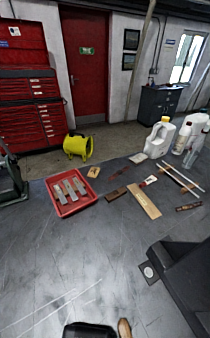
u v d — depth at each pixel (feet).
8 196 1.999
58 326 1.141
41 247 1.605
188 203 2.145
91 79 9.547
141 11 7.952
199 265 0.783
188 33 10.120
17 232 1.733
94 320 1.172
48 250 1.582
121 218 1.918
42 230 1.760
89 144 7.699
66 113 9.631
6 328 1.126
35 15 6.320
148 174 2.654
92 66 9.083
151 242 1.678
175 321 1.179
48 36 6.920
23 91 5.640
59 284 1.350
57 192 2.136
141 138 9.778
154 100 9.720
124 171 2.671
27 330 1.121
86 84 9.593
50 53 7.343
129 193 2.273
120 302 1.262
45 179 2.295
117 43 8.401
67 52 8.092
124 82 10.090
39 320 1.164
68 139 6.906
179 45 10.380
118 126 11.359
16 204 2.054
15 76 5.206
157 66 10.452
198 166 2.891
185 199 2.204
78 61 8.583
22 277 1.385
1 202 2.009
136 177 2.579
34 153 7.971
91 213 1.967
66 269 1.446
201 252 0.743
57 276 1.398
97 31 8.096
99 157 7.817
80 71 8.959
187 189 2.228
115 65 9.114
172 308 1.240
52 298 1.271
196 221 1.910
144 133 10.434
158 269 1.370
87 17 7.552
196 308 0.917
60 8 6.862
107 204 2.093
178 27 9.386
